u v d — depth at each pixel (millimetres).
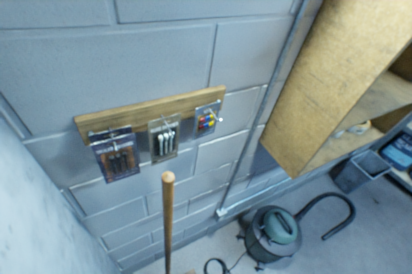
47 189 481
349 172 2056
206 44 488
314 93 649
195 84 558
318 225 1924
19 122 421
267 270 1638
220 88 587
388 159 2312
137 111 504
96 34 373
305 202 2060
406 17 435
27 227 341
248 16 492
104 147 470
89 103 456
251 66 607
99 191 683
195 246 1687
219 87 589
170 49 456
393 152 2261
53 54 364
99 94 452
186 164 816
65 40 358
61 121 455
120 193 746
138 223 986
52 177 551
